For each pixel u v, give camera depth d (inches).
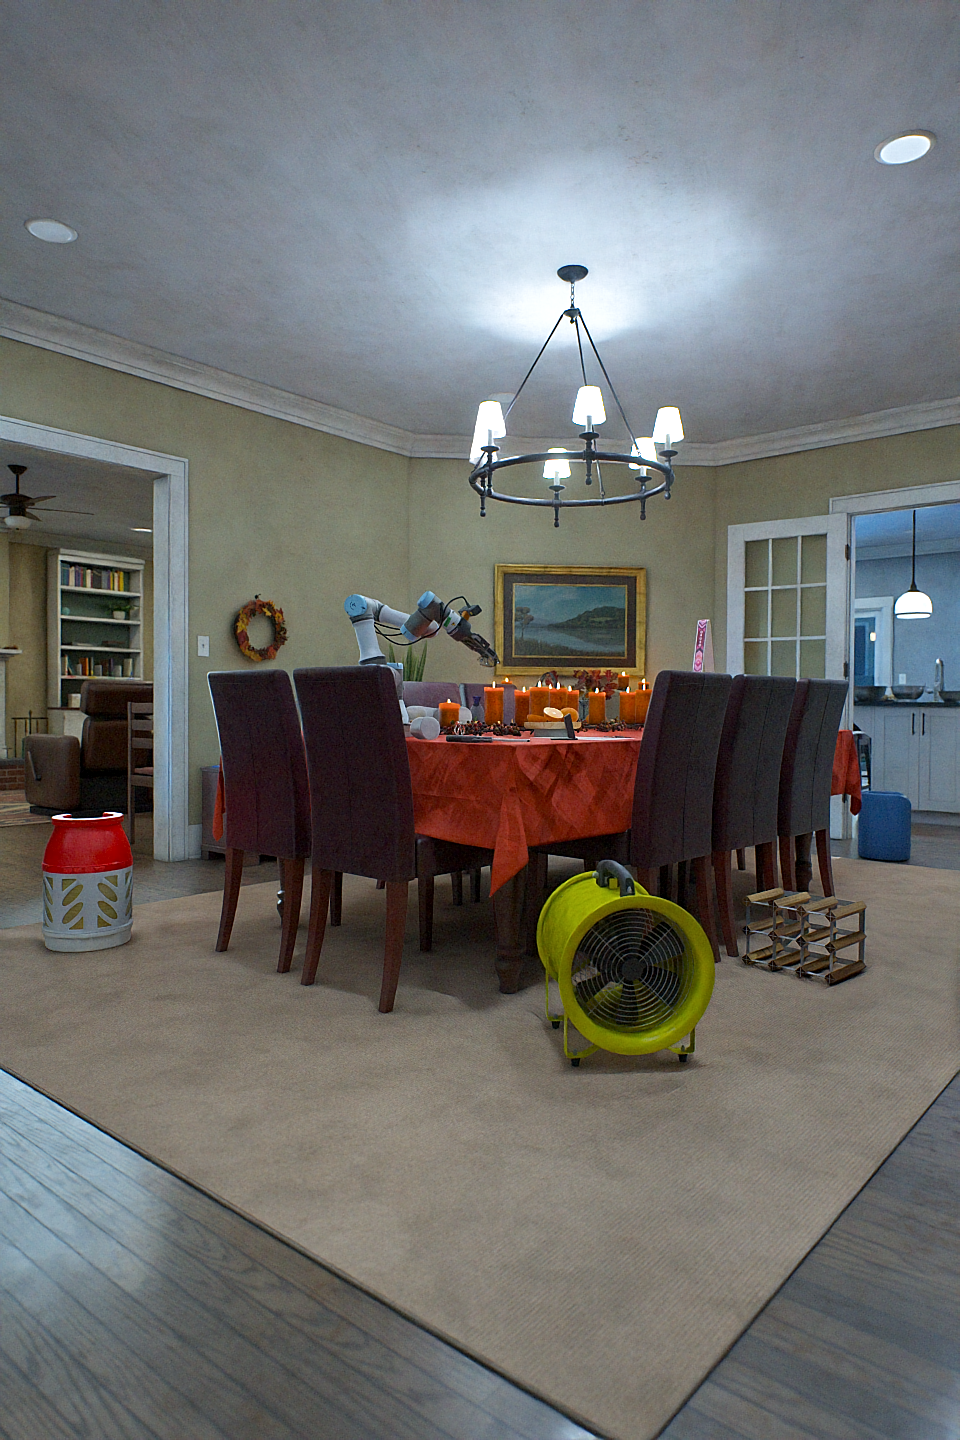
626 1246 58.16
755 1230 60.02
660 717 110.99
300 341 185.86
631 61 104.44
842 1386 46.60
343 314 172.83
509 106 112.42
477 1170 67.53
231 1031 95.79
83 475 296.93
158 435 195.23
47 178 128.48
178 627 198.78
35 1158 69.36
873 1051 91.29
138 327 179.39
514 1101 79.31
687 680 112.89
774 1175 67.07
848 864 199.19
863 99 110.74
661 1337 49.81
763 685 127.30
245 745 122.54
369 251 148.69
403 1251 57.49
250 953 125.64
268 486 217.02
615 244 145.96
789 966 120.91
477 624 255.08
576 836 108.49
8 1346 49.13
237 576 210.82
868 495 232.62
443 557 253.93
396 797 102.16
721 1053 90.53
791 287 160.59
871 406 224.02
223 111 113.70
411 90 109.60
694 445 255.59
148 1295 53.42
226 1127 74.13
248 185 129.93
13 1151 70.42
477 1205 62.82
